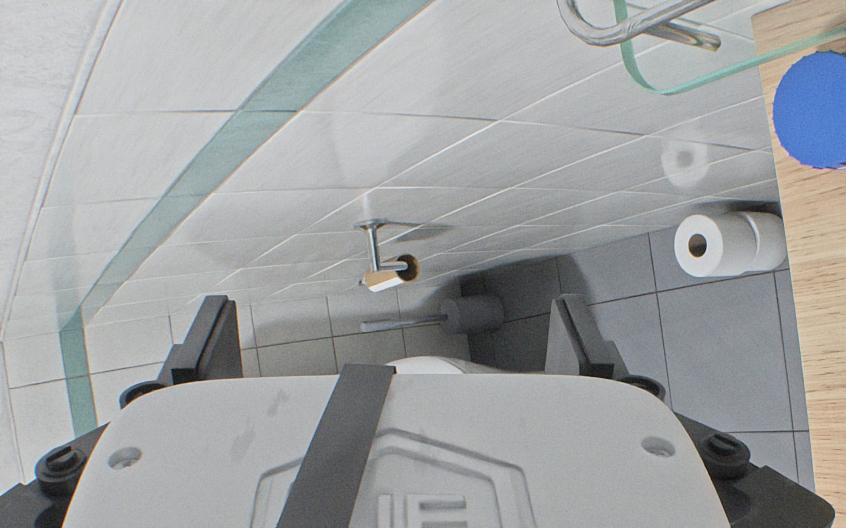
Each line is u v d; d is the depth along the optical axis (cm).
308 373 192.1
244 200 84.1
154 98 48.9
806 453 153.6
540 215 130.6
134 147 57.6
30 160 55.0
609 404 13.8
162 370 16.6
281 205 90.6
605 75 64.4
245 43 44.4
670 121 82.0
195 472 10.8
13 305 108.4
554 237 158.5
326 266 145.5
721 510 12.3
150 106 50.2
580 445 12.6
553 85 65.2
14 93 42.1
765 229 140.9
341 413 12.0
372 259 111.9
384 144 74.4
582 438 12.8
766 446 160.1
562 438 12.7
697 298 164.6
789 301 149.1
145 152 59.6
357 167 80.9
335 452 11.0
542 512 11.1
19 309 113.0
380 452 11.8
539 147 86.0
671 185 119.2
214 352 16.3
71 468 13.3
